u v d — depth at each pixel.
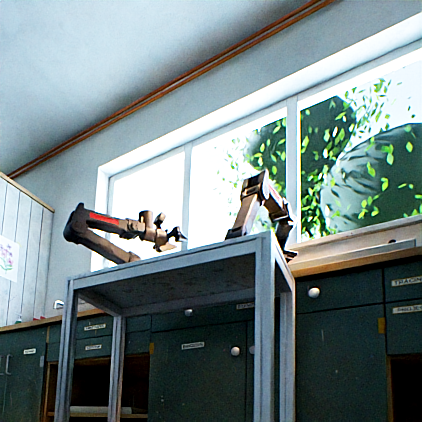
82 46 2.460
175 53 2.465
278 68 2.186
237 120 2.457
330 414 1.261
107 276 1.337
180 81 2.605
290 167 2.202
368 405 1.201
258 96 2.278
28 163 3.490
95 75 2.652
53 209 3.205
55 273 3.102
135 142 2.776
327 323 1.305
